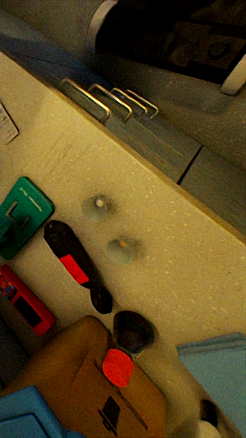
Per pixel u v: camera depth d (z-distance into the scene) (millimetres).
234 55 772
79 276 458
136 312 451
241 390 355
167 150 630
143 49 931
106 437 360
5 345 676
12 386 470
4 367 638
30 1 1375
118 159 411
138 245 421
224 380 366
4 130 549
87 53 1242
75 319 546
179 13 862
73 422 353
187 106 1034
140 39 930
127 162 402
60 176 490
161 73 1066
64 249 461
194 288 382
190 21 836
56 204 511
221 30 788
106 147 419
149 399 432
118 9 954
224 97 959
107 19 968
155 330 436
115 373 372
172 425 458
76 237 497
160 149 604
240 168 975
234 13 784
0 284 645
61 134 468
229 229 350
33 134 508
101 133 419
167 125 921
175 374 432
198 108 1014
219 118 981
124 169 408
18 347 687
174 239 383
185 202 363
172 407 450
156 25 891
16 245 592
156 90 1091
